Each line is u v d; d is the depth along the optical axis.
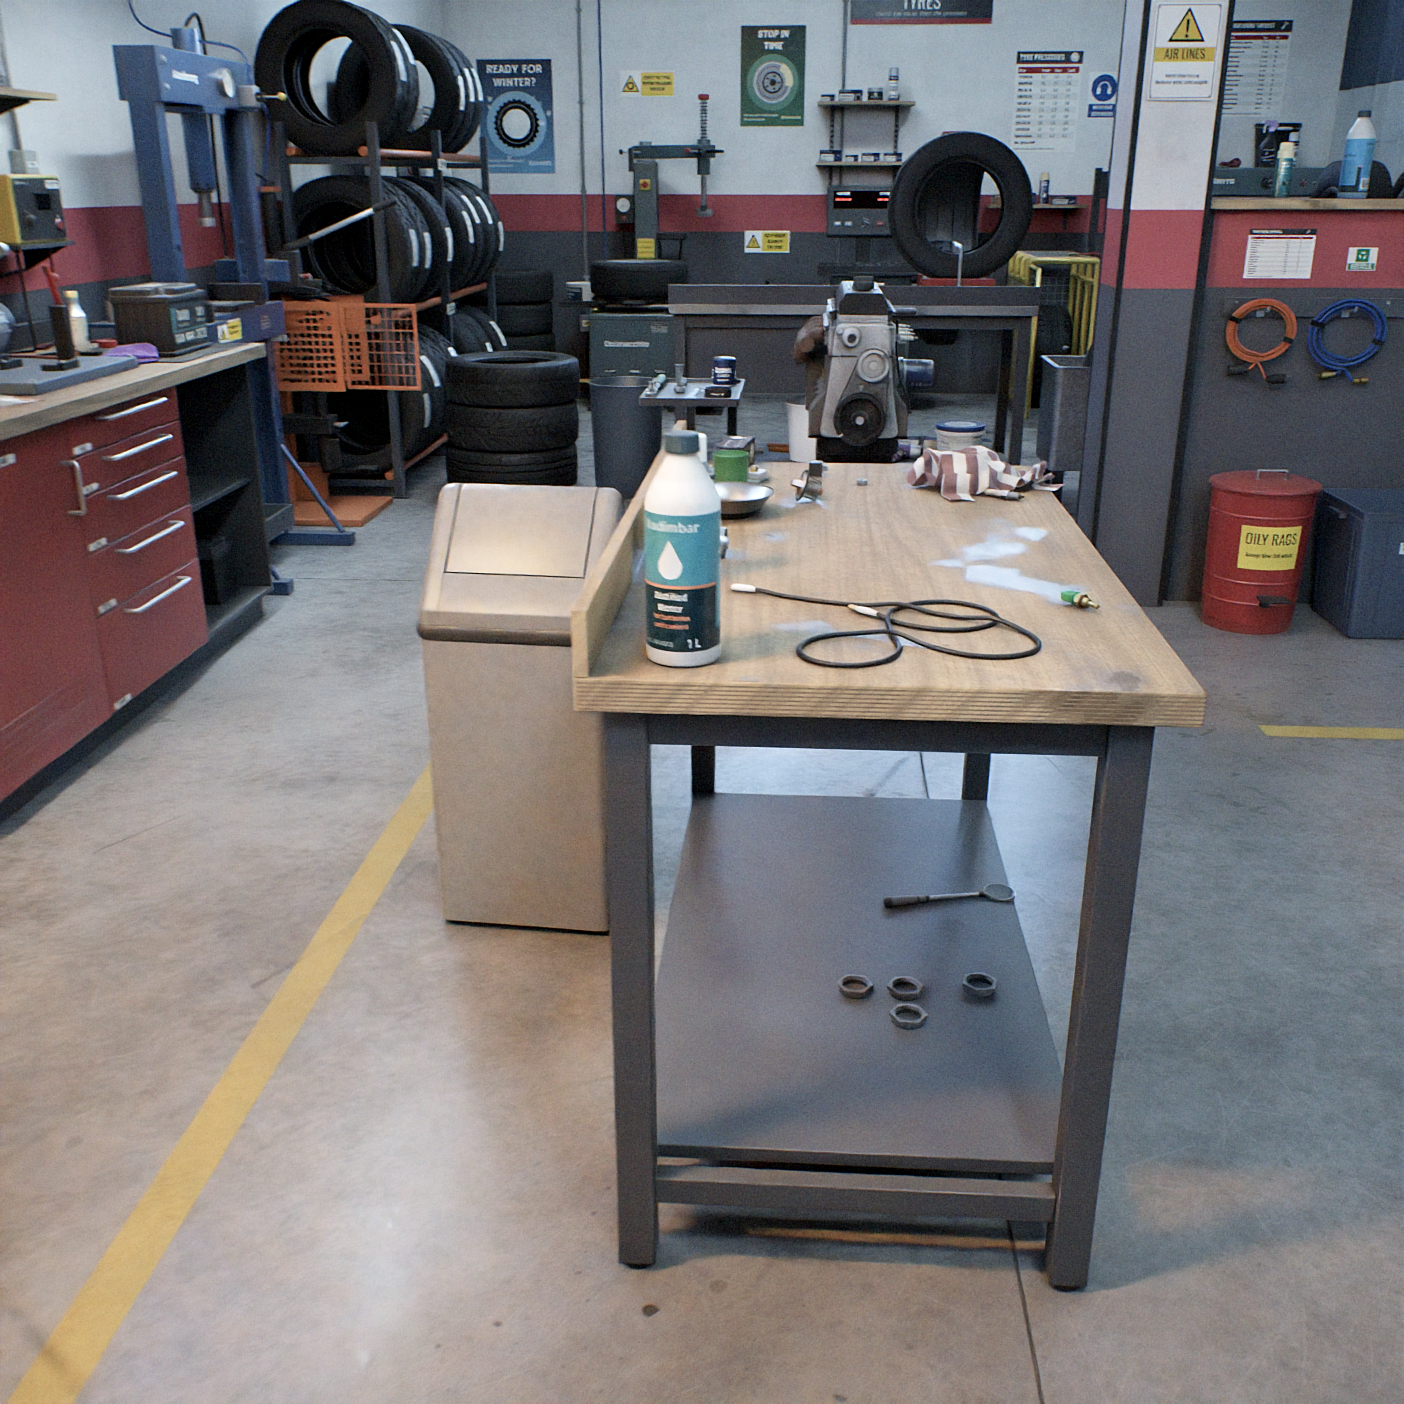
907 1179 1.837
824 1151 1.857
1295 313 4.517
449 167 8.002
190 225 5.462
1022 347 6.068
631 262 9.075
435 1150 2.118
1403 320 4.512
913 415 8.764
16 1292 1.847
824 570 1.995
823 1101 1.957
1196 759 3.552
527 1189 2.036
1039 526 2.250
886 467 2.713
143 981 2.565
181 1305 1.826
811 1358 1.744
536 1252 1.917
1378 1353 1.752
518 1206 2.003
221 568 4.475
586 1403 1.680
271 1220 1.975
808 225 9.349
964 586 1.916
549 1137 2.147
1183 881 2.933
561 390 6.423
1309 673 4.173
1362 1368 1.730
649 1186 1.832
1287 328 4.504
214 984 2.556
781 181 9.263
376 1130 2.163
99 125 4.747
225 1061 2.332
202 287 5.584
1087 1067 1.720
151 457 3.754
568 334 9.713
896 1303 1.830
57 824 3.190
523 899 2.705
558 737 2.572
